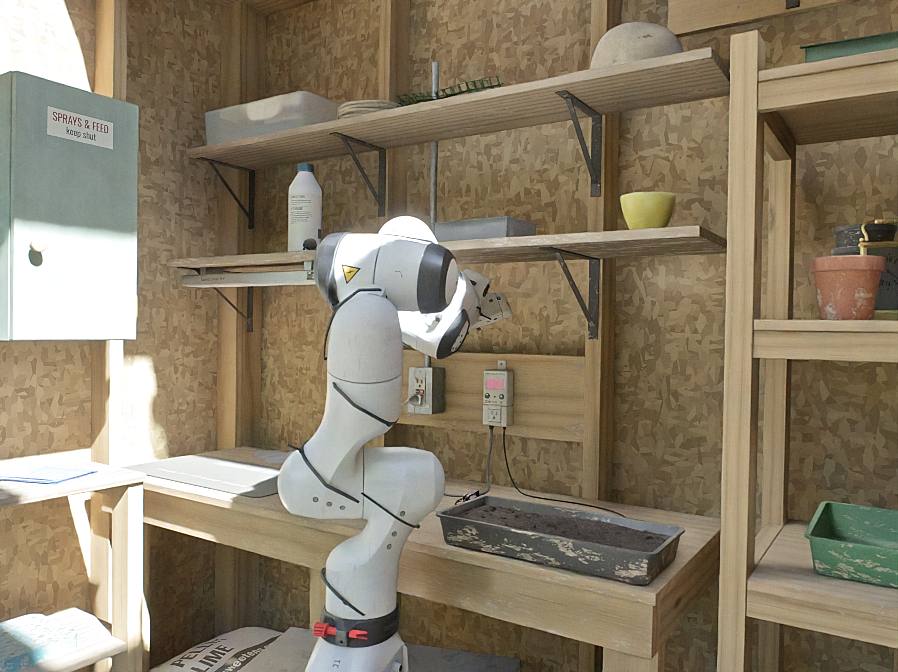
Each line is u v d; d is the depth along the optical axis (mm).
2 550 1727
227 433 2228
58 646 1530
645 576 1055
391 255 1022
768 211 1484
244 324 2231
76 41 1852
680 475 1587
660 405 1611
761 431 1494
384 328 981
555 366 1682
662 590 1058
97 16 1886
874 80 950
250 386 2290
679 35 1485
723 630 1056
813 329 989
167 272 2097
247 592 2296
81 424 1888
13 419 1743
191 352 2174
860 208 1392
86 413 1899
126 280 1671
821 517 1192
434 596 1270
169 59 2086
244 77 2208
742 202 1039
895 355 939
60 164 1535
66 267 1551
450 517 1228
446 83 1925
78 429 1882
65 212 1546
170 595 2128
